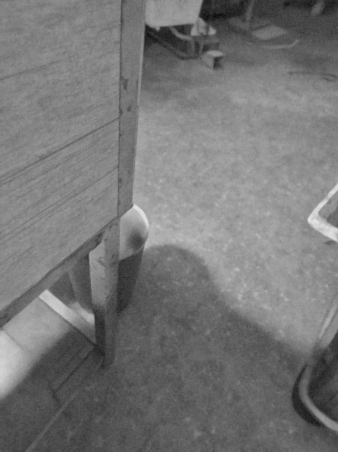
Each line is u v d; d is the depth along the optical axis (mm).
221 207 1920
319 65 3719
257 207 1954
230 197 1992
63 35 320
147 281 1507
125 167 543
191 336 1349
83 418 1111
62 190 438
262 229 1829
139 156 2184
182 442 1097
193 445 1095
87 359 1077
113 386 1188
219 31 4211
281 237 1802
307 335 1413
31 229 427
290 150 2435
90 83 382
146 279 1514
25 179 373
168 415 1144
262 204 1978
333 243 1735
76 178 450
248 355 1322
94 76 381
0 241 391
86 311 1360
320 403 963
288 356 1339
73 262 582
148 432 1104
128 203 622
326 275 1652
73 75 355
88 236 562
